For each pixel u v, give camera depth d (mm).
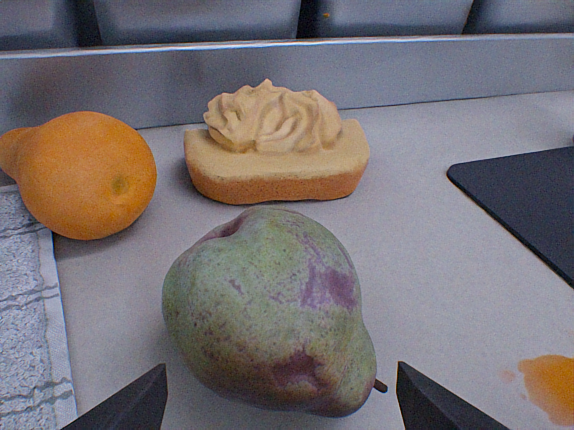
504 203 284
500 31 436
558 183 311
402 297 216
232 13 334
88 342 182
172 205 263
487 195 291
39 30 295
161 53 310
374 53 372
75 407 158
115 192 210
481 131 382
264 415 162
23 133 239
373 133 362
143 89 321
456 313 210
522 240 257
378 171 313
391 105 414
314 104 276
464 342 196
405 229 260
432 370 183
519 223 267
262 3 337
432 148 348
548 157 343
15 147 232
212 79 335
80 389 165
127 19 311
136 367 175
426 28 403
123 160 210
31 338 177
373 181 302
